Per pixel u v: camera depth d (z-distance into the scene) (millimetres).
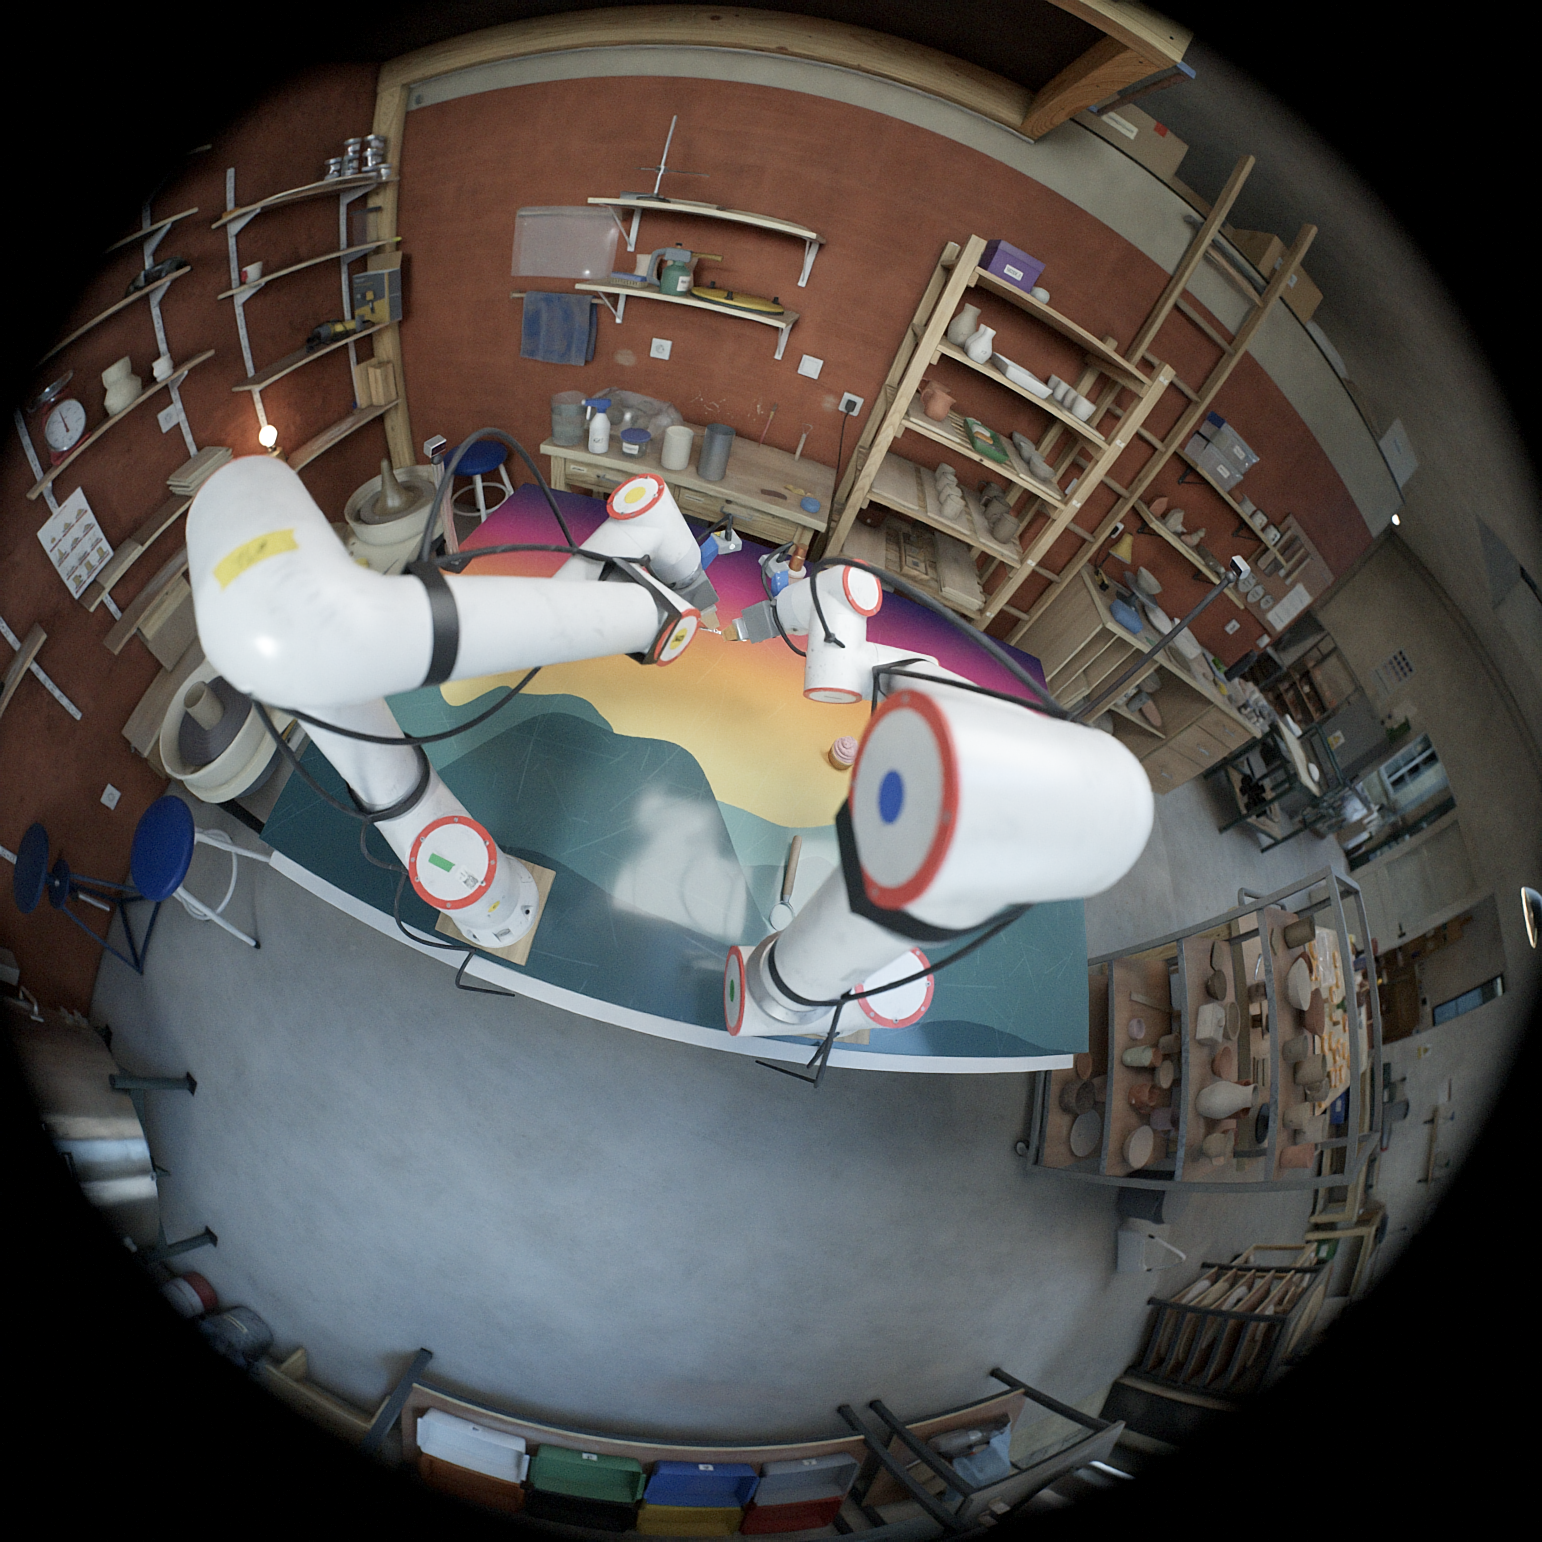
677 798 839
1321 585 1349
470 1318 541
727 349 1474
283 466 205
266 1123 632
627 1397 489
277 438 1093
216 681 838
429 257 1056
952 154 702
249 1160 516
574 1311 675
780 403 1636
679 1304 774
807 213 994
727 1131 1151
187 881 872
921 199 875
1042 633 2061
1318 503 1083
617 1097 1129
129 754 736
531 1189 890
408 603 228
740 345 1455
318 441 1279
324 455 1416
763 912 773
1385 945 1629
